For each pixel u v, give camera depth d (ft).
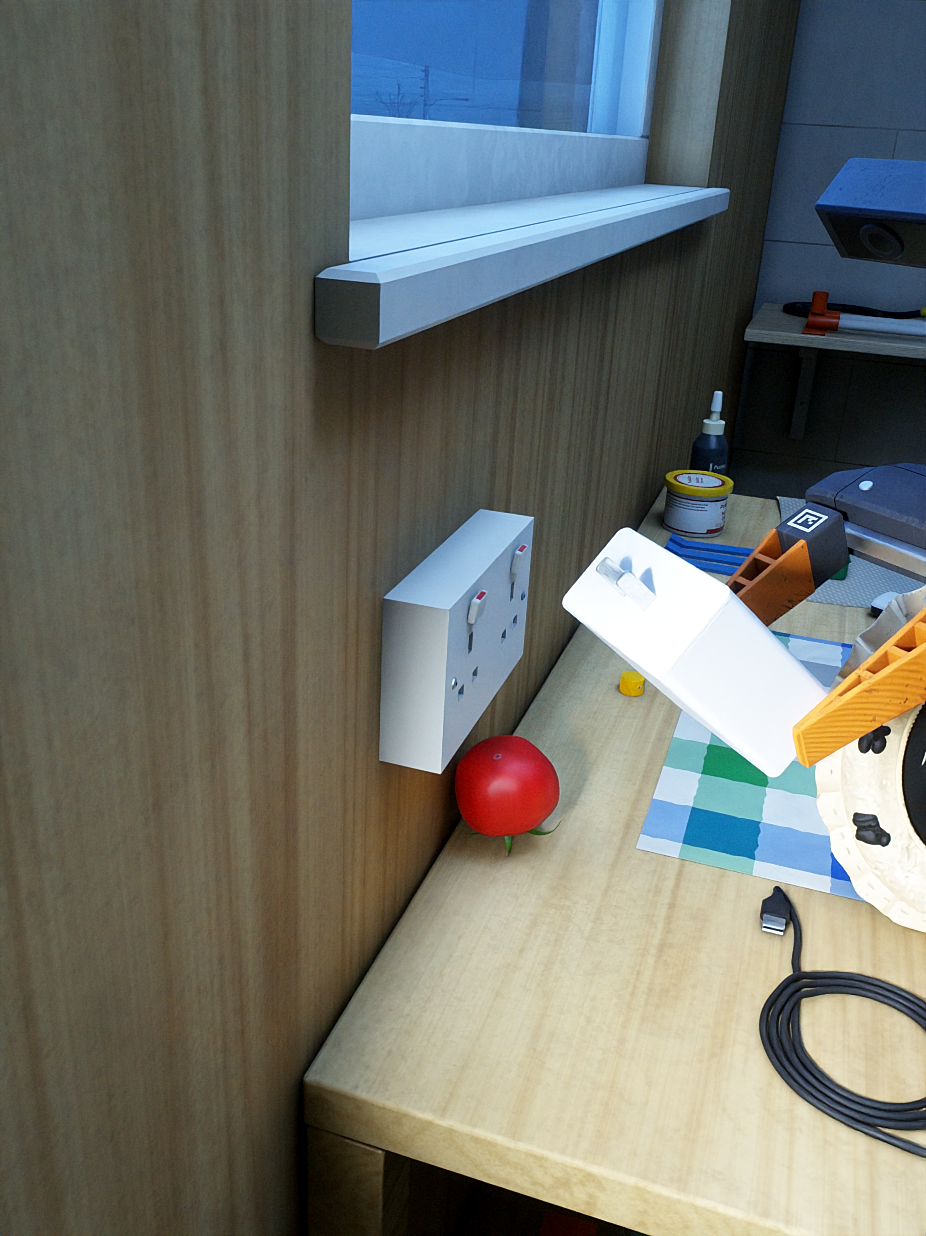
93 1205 1.155
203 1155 1.398
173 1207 1.341
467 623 1.748
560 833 2.291
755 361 8.005
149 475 1.019
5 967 0.942
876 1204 1.521
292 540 1.332
